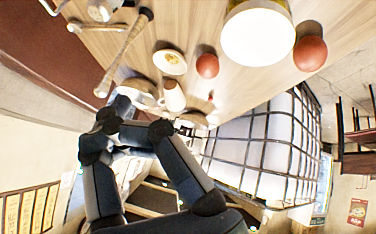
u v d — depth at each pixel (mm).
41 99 582
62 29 507
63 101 756
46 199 689
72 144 942
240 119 1181
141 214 2694
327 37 158
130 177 3065
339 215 1576
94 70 875
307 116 1033
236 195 863
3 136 382
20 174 487
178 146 63
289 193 785
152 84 540
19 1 251
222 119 766
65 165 891
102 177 60
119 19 267
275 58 135
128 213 2595
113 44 366
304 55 167
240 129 1137
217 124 904
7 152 407
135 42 337
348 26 121
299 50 173
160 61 371
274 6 89
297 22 164
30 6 303
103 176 61
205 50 301
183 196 52
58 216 821
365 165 632
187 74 424
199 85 470
